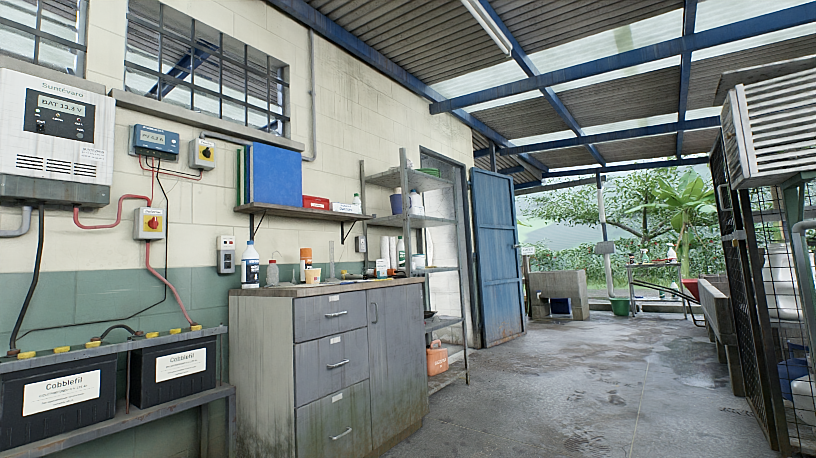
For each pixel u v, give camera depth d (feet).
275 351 4.785
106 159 4.294
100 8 4.766
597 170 19.758
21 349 3.855
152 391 4.079
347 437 5.033
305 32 7.641
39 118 3.858
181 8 5.615
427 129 11.302
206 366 4.568
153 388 4.090
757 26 6.811
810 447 4.819
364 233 8.324
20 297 3.892
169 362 4.244
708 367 9.277
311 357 4.699
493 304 13.175
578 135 14.335
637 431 6.149
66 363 3.537
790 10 6.545
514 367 10.162
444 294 13.818
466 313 12.901
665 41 7.706
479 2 6.719
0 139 3.615
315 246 7.214
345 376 5.129
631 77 10.103
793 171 4.133
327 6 7.442
